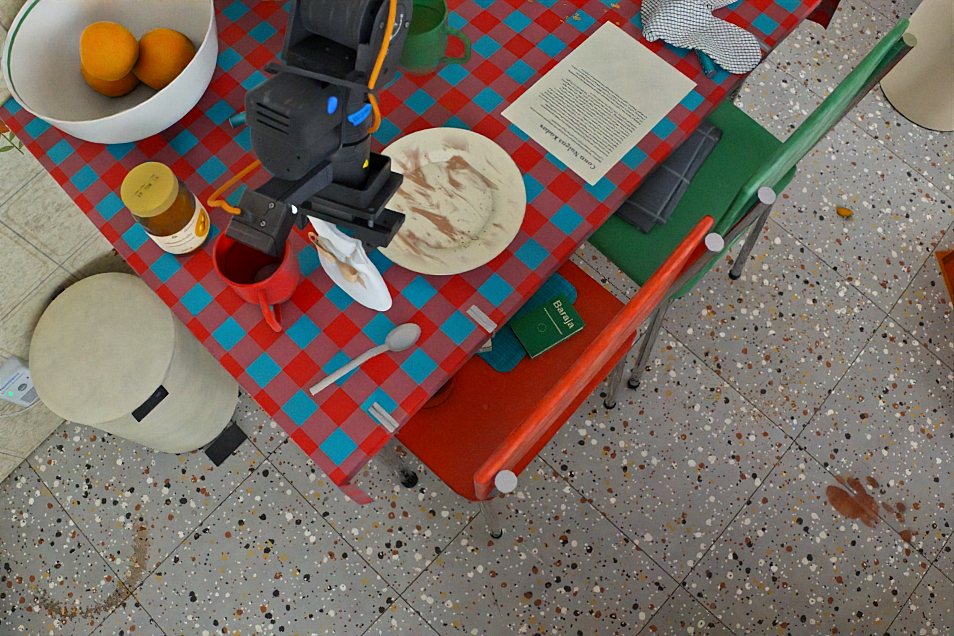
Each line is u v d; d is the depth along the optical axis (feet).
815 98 5.778
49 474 4.815
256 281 2.586
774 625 4.487
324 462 2.400
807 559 4.617
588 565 4.628
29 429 4.667
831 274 5.268
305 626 4.510
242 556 4.649
